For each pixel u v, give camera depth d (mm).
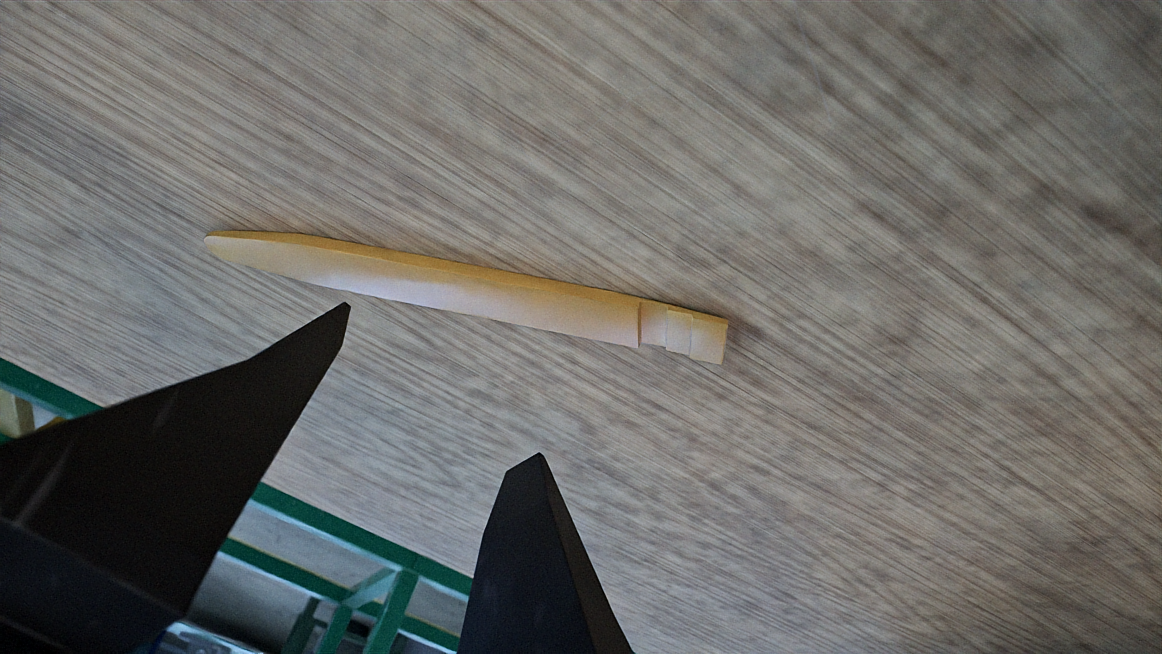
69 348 287
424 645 4428
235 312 232
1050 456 184
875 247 148
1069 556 216
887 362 173
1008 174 128
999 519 211
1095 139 119
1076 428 173
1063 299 146
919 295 155
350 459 298
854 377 180
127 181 195
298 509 1586
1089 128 118
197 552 80
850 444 202
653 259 167
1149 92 111
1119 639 248
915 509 218
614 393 213
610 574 321
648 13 123
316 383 121
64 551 71
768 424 204
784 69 124
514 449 255
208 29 149
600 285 178
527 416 235
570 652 133
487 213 169
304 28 143
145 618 77
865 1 113
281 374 115
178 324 248
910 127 126
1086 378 160
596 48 130
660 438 225
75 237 223
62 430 78
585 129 144
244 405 104
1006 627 262
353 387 250
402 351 225
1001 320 154
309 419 279
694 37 124
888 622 284
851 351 173
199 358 263
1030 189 129
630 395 211
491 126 150
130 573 75
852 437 199
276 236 193
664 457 233
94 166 194
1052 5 106
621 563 308
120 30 155
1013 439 182
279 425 106
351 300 211
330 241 190
